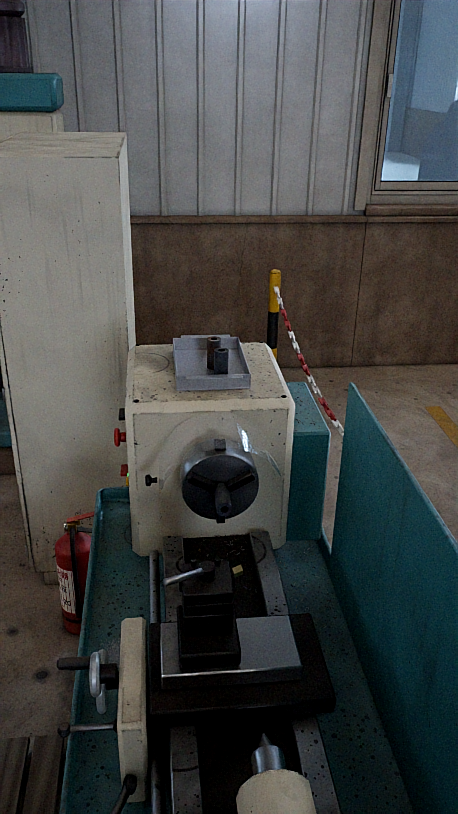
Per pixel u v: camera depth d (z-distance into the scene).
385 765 1.228
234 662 1.109
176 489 1.505
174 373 1.553
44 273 2.127
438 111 4.157
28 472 2.439
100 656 1.170
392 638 1.188
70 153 2.055
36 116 2.819
